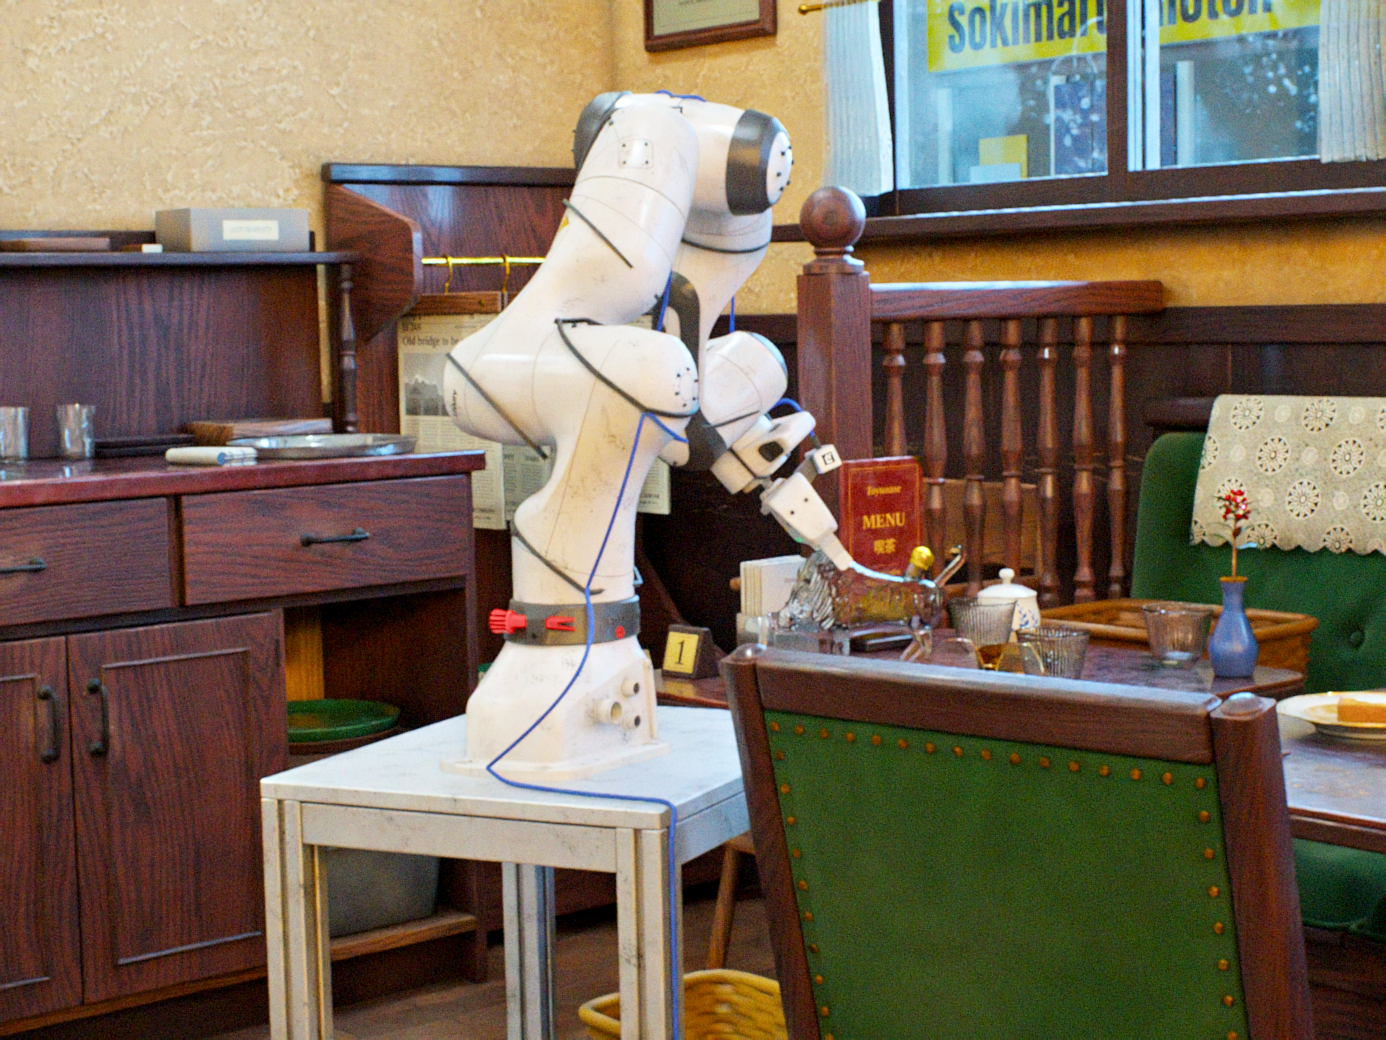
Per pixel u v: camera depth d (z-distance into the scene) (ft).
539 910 8.100
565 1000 12.265
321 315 13.571
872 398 13.242
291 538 11.667
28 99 12.379
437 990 12.499
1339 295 10.893
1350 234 10.824
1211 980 5.547
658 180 7.260
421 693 12.811
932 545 10.746
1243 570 10.867
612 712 6.978
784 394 13.781
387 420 13.743
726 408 8.640
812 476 9.109
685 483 14.544
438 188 13.879
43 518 10.834
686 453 8.619
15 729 10.799
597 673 6.975
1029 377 12.342
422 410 13.467
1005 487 11.052
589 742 6.932
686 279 8.240
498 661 7.058
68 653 10.950
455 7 14.038
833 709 6.061
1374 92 10.411
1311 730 7.878
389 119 13.790
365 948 12.136
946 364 12.788
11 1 12.291
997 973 5.975
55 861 10.960
